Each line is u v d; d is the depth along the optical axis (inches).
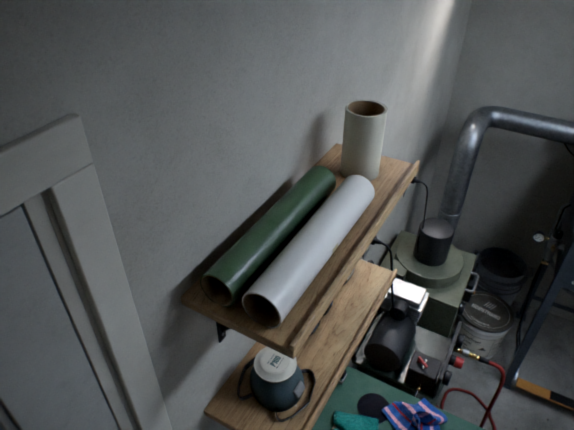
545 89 89.99
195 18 23.75
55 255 20.63
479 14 88.92
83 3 17.95
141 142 23.17
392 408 60.05
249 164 33.30
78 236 20.76
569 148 93.47
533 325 87.95
